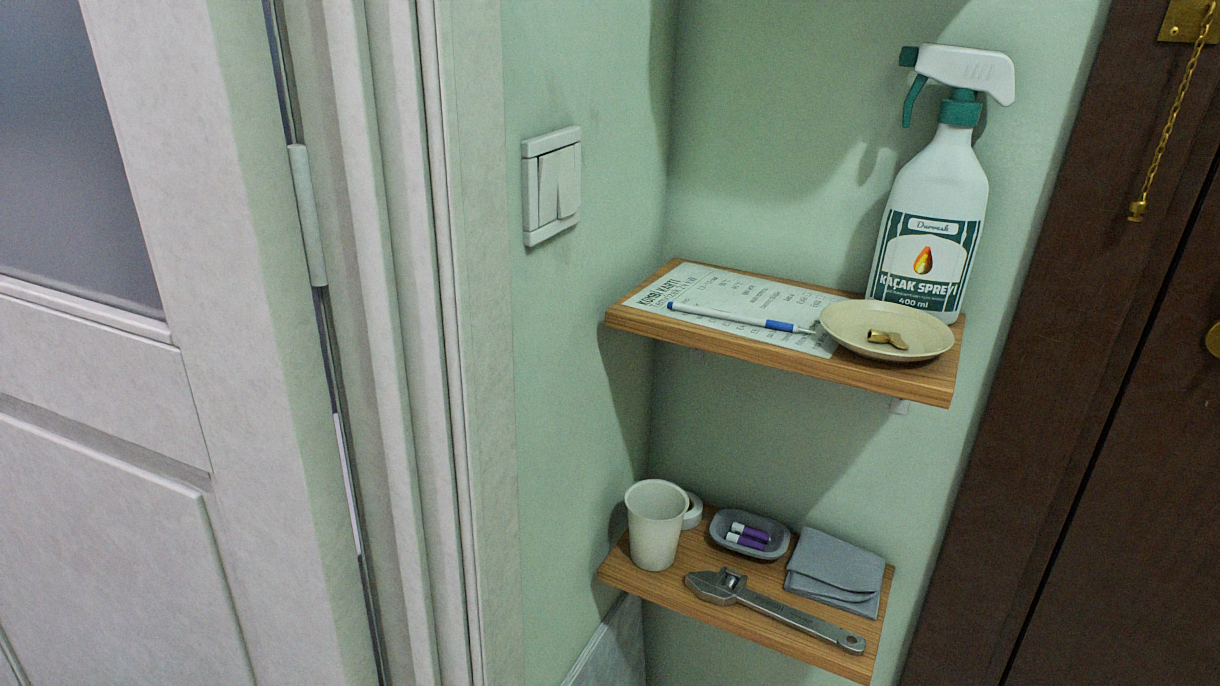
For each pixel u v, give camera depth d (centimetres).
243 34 44.0
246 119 45.4
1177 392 68.1
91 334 61.5
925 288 68.7
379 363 52.9
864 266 76.2
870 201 73.3
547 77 55.3
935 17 64.5
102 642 91.1
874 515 87.6
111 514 75.0
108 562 80.3
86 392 65.9
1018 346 70.9
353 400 57.9
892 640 93.8
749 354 66.3
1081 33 60.4
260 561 65.3
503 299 54.6
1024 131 65.0
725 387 89.8
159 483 68.1
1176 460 70.5
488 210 50.2
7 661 110.4
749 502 95.3
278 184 48.7
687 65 76.0
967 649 87.4
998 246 69.7
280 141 48.1
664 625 112.0
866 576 85.2
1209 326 64.8
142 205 51.5
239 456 59.6
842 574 85.6
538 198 56.9
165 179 49.3
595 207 67.6
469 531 58.6
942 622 87.4
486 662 65.4
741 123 76.0
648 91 72.2
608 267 73.3
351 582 65.4
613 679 102.0
